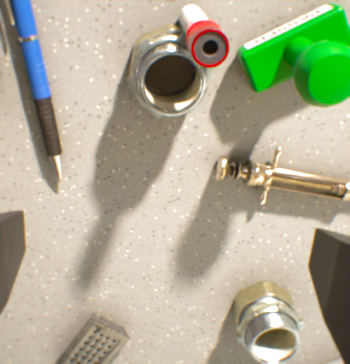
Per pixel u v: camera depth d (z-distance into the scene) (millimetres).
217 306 362
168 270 346
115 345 356
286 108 301
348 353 97
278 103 299
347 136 311
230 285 354
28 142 300
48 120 286
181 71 288
